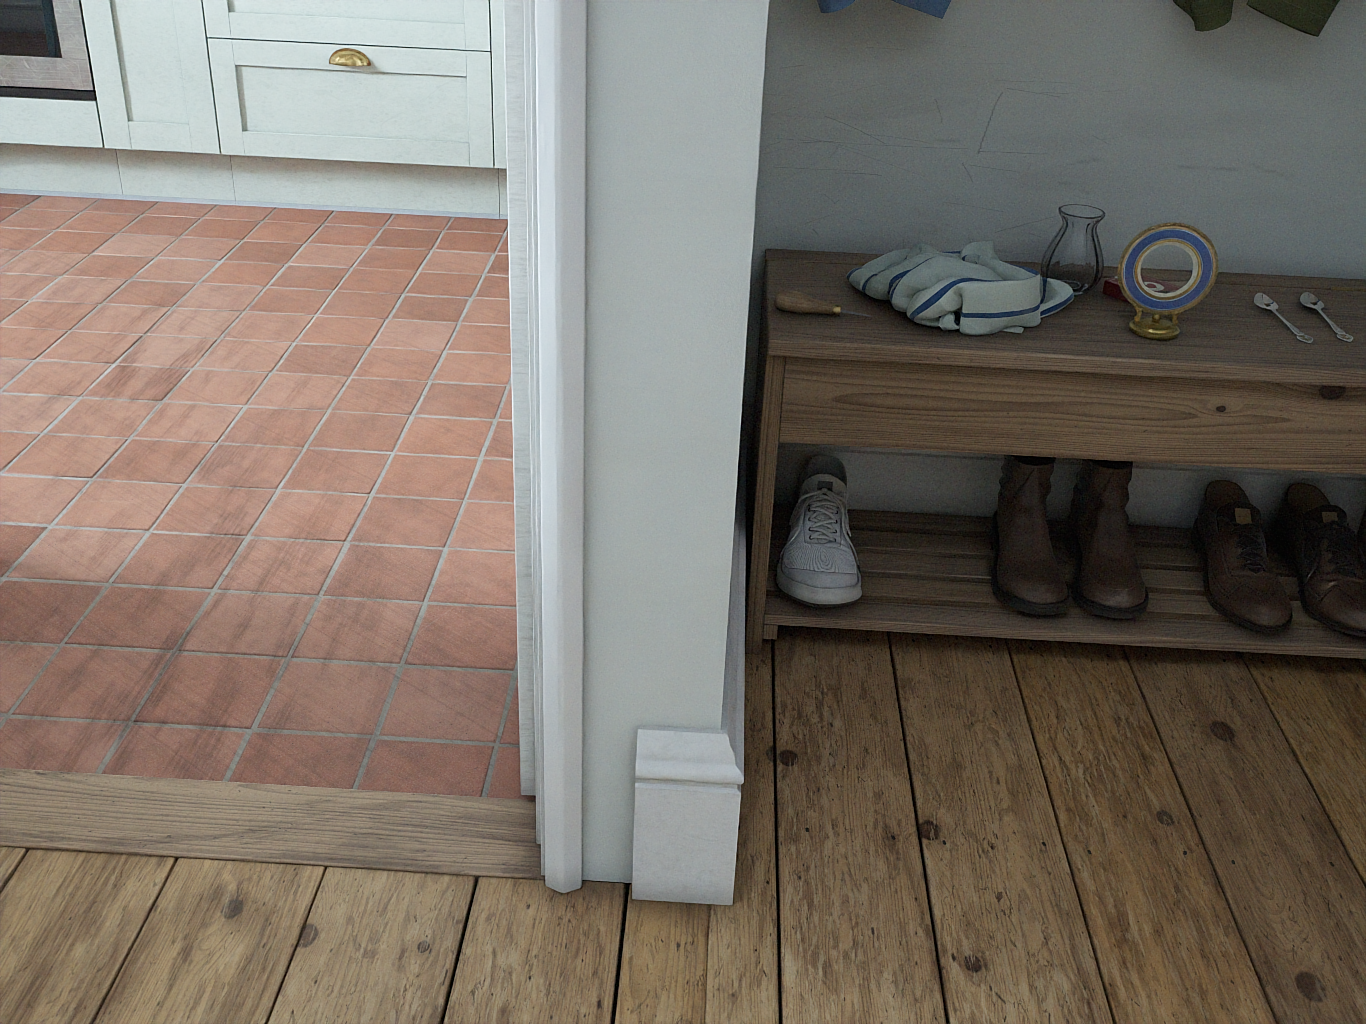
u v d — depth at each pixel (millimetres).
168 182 3613
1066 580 2002
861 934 1474
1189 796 1693
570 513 1283
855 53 1871
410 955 1425
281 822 1586
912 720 1805
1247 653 1973
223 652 1879
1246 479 2124
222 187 3613
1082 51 1857
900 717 1842
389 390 2648
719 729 1419
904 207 1970
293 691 1810
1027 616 1913
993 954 1457
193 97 3438
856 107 1906
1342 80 1859
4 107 3472
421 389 2657
